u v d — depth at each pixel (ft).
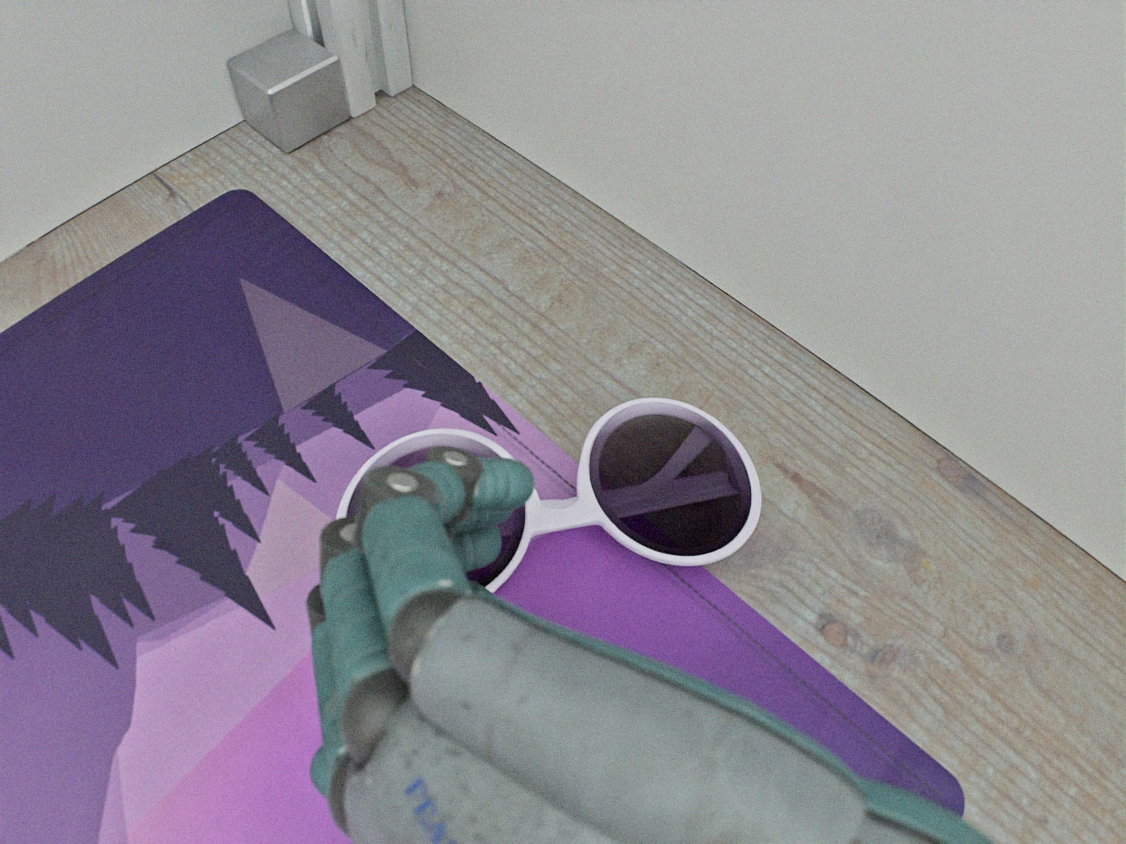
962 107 0.642
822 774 0.284
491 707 0.312
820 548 0.844
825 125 0.756
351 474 0.849
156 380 0.899
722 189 0.916
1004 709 0.757
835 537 0.853
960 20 0.594
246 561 0.788
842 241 0.837
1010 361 0.775
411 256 1.039
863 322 0.891
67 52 0.894
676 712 0.299
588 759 0.294
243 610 0.761
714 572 0.823
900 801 0.288
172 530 0.801
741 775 0.281
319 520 0.818
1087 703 0.762
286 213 1.070
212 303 0.965
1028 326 0.733
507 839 0.309
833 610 0.807
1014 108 0.609
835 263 0.865
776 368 0.974
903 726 0.744
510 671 0.316
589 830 0.301
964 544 0.856
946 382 0.857
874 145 0.731
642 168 0.991
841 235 0.833
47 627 0.736
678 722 0.296
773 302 0.980
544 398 0.929
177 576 0.775
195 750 0.687
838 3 0.661
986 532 0.866
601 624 0.776
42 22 0.847
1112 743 0.740
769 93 0.778
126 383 0.895
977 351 0.798
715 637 0.775
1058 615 0.814
